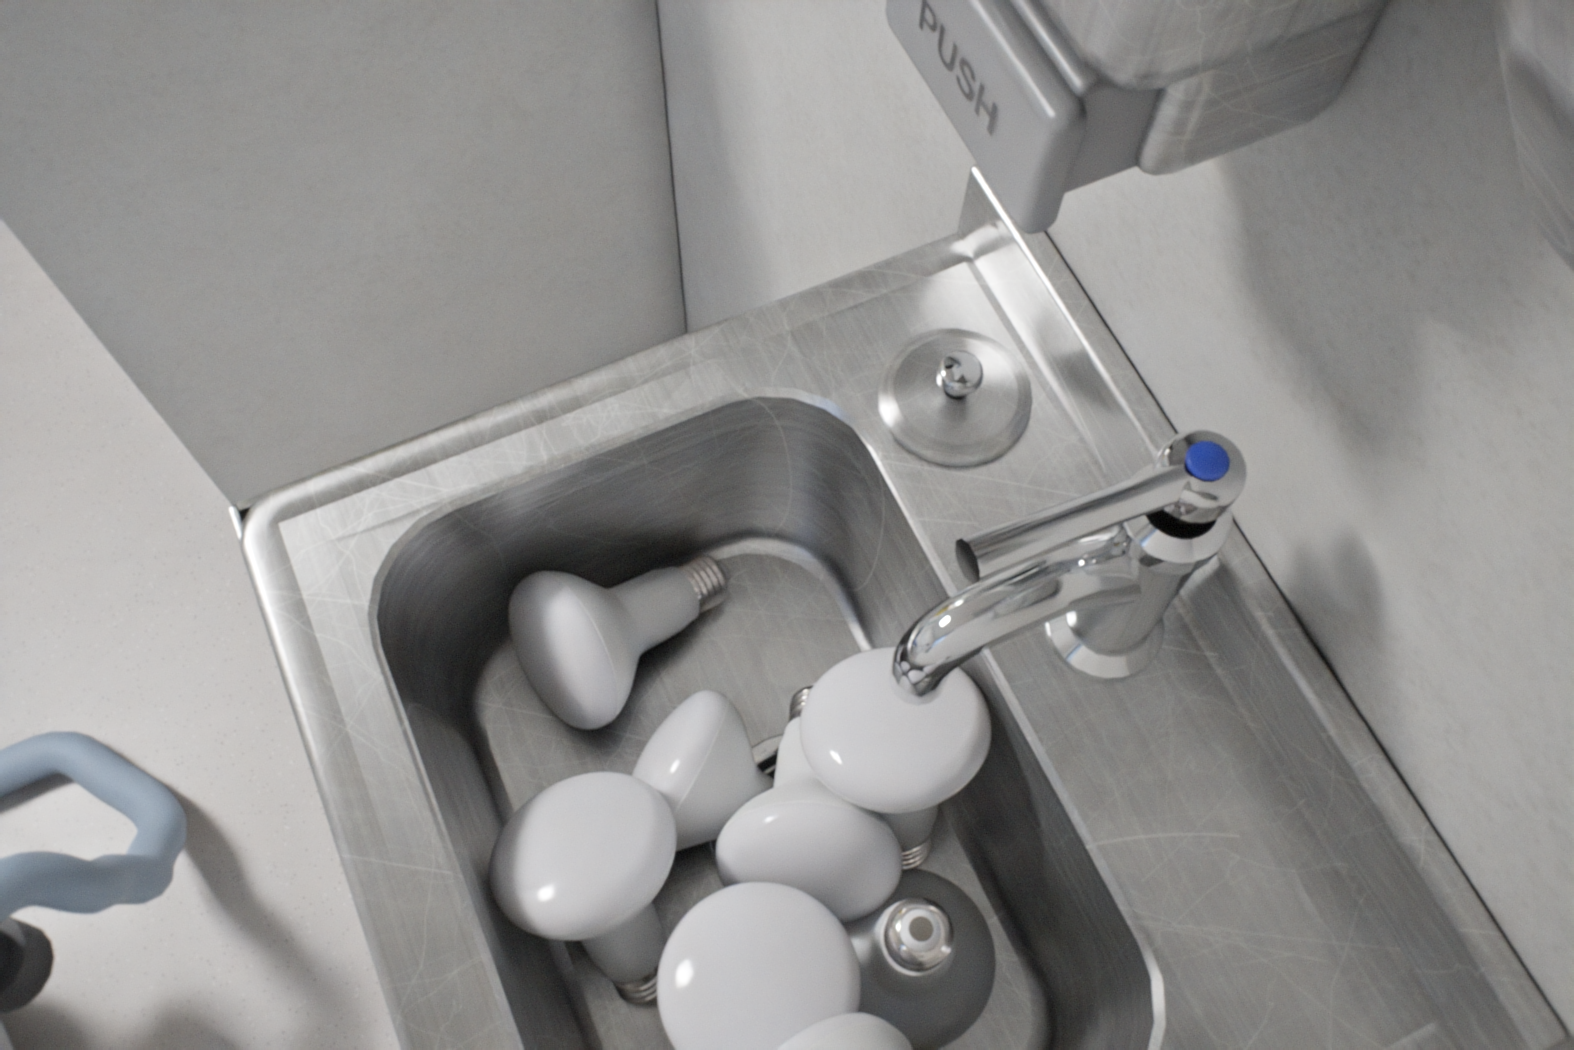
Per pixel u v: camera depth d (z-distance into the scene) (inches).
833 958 20.62
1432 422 15.98
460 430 23.47
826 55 30.05
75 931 53.10
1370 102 14.92
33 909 53.42
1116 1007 21.30
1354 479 17.83
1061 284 22.71
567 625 24.07
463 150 43.70
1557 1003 18.07
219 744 56.26
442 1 38.44
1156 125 14.27
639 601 25.63
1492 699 16.90
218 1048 51.41
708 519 26.91
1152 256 20.43
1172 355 20.99
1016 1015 24.26
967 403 23.52
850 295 24.74
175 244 41.88
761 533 27.86
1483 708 17.14
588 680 24.16
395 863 20.47
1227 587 20.82
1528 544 15.25
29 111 35.81
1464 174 14.05
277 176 41.31
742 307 47.04
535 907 21.00
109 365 63.68
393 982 19.70
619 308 54.81
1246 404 19.57
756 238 41.72
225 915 53.43
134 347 44.92
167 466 61.54
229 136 39.27
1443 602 17.07
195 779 55.64
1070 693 21.71
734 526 27.50
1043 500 23.13
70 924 53.21
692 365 24.14
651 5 41.88
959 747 21.39
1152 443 21.49
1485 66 13.27
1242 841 20.77
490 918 21.08
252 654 57.90
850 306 24.70
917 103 26.41
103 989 52.23
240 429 51.00
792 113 33.82
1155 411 21.72
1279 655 20.14
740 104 37.79
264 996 52.20
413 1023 19.47
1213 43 12.43
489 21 39.75
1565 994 17.82
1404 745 19.12
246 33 36.61
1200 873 20.56
